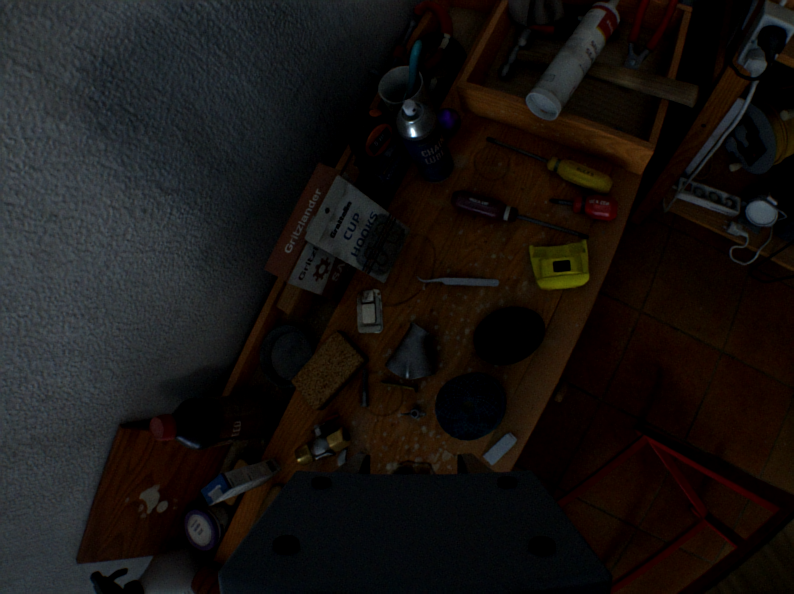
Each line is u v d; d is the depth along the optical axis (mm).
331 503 106
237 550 78
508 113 570
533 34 591
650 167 1300
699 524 912
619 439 1164
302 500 107
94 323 437
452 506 102
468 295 574
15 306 337
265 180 604
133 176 413
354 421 589
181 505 647
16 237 318
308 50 557
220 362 688
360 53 656
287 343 700
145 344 525
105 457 519
